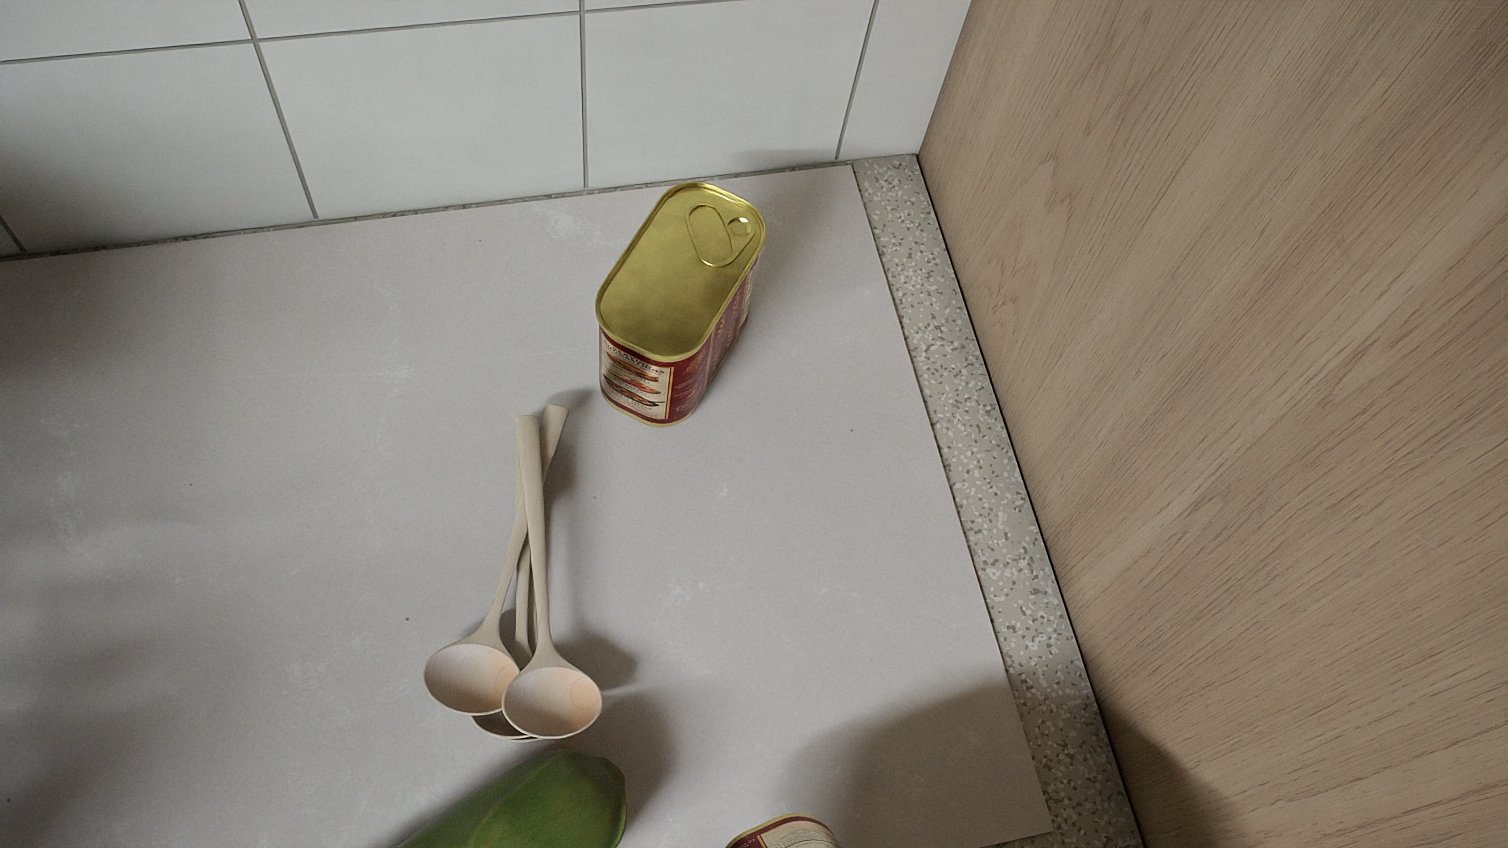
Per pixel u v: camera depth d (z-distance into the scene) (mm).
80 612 613
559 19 626
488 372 691
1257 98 448
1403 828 432
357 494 653
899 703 639
